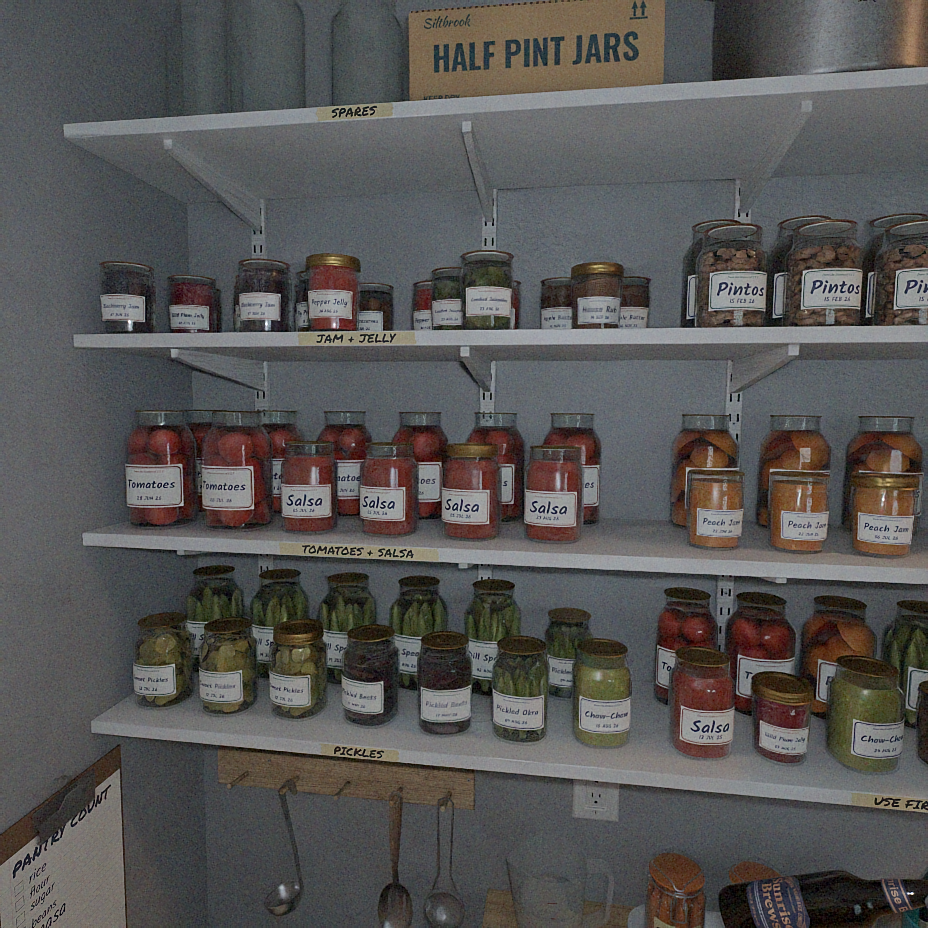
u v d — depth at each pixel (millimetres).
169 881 1144
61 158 864
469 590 1135
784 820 1085
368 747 874
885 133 829
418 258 1097
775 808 1086
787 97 735
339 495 1029
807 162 928
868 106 755
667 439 1060
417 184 1034
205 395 1180
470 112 780
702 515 827
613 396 1067
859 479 805
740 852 1101
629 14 763
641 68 767
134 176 1011
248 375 1091
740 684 960
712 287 794
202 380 1178
